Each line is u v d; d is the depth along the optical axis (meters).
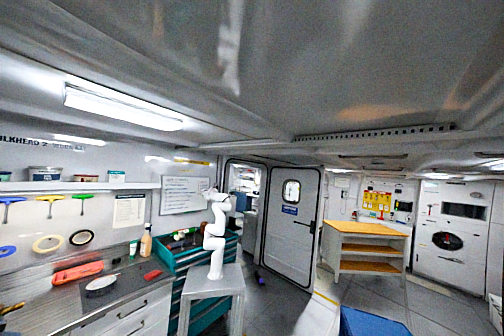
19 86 0.608
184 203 1.888
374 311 2.319
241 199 6.852
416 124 0.573
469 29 0.240
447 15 0.221
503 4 0.215
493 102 0.359
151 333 1.225
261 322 1.957
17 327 0.902
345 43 0.260
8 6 0.255
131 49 0.323
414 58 0.285
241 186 7.245
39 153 1.152
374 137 0.638
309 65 0.314
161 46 0.304
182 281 1.482
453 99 0.403
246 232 3.518
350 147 0.993
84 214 1.300
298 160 2.154
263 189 3.082
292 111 0.539
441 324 2.305
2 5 0.253
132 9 0.244
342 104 0.460
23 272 1.157
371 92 0.390
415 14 0.218
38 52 0.389
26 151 1.121
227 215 4.945
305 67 0.320
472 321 2.465
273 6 0.214
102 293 1.059
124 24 0.271
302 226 2.599
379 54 0.278
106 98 0.569
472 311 2.655
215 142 1.305
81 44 0.295
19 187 0.995
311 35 0.250
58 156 1.203
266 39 0.263
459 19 0.227
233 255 1.892
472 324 2.414
